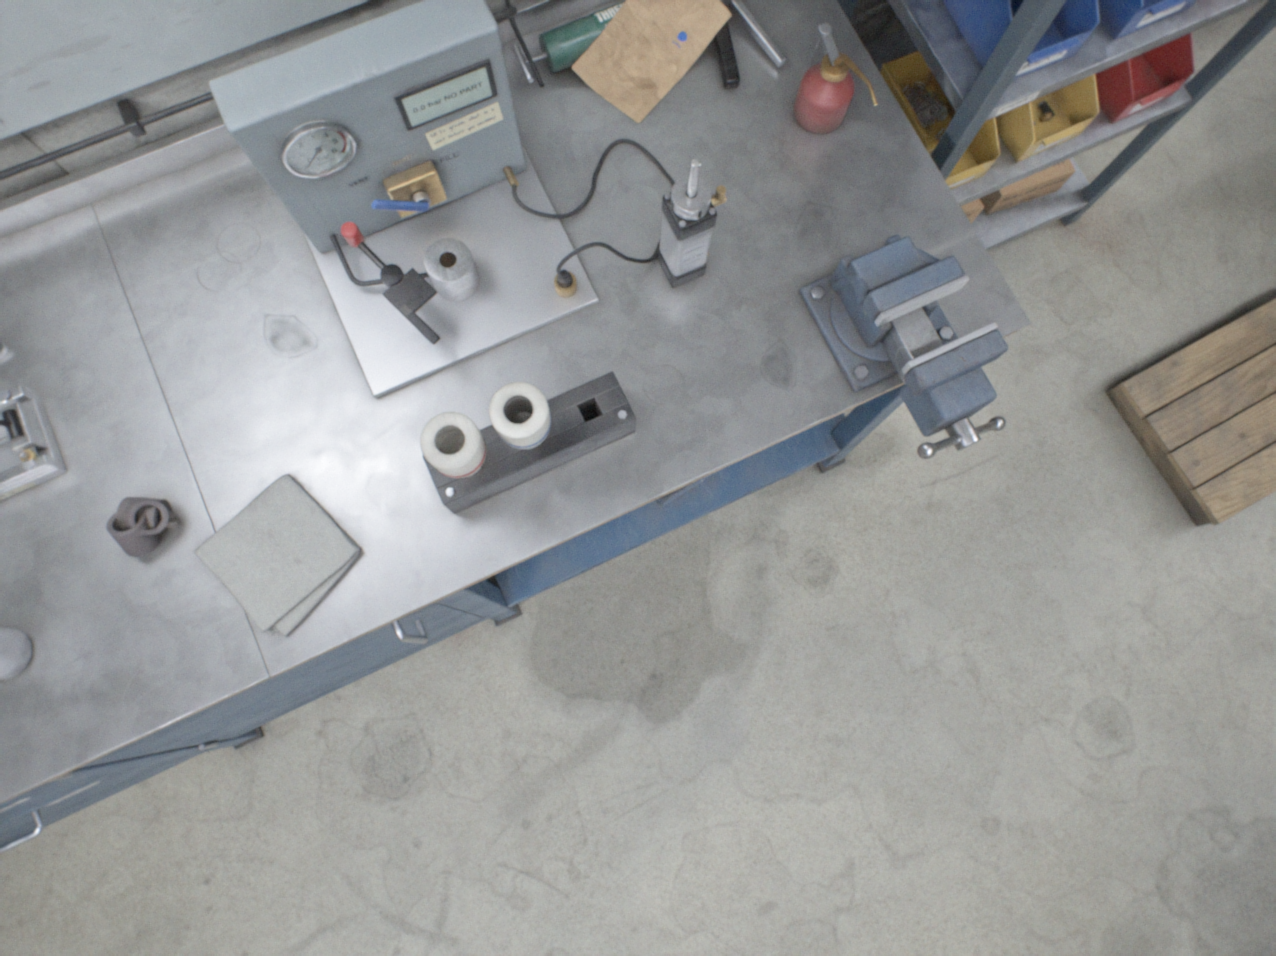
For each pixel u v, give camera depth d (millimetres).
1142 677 2000
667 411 1173
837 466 2091
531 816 1902
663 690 1967
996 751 1956
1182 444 2043
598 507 1142
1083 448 2116
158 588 1105
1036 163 1697
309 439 1152
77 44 991
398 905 1856
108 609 1098
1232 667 2010
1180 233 2249
